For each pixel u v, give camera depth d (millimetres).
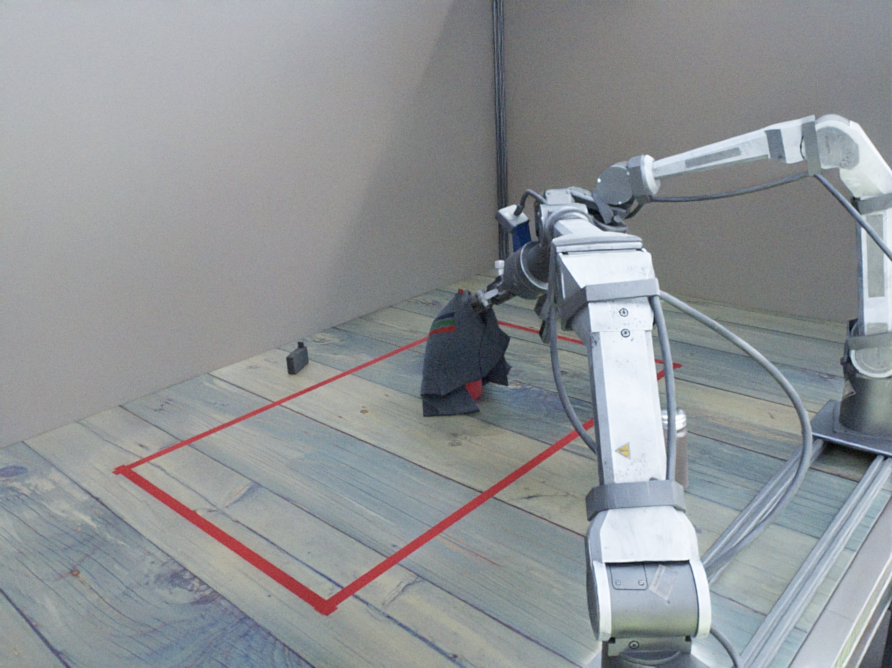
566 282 671
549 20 1763
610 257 678
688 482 996
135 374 1335
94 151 1207
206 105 1334
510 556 869
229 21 1335
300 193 1522
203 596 831
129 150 1249
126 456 1145
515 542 893
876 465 974
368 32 1569
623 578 558
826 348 1399
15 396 1193
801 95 1448
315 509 982
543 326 1192
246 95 1388
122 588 852
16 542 948
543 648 733
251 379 1403
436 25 1710
